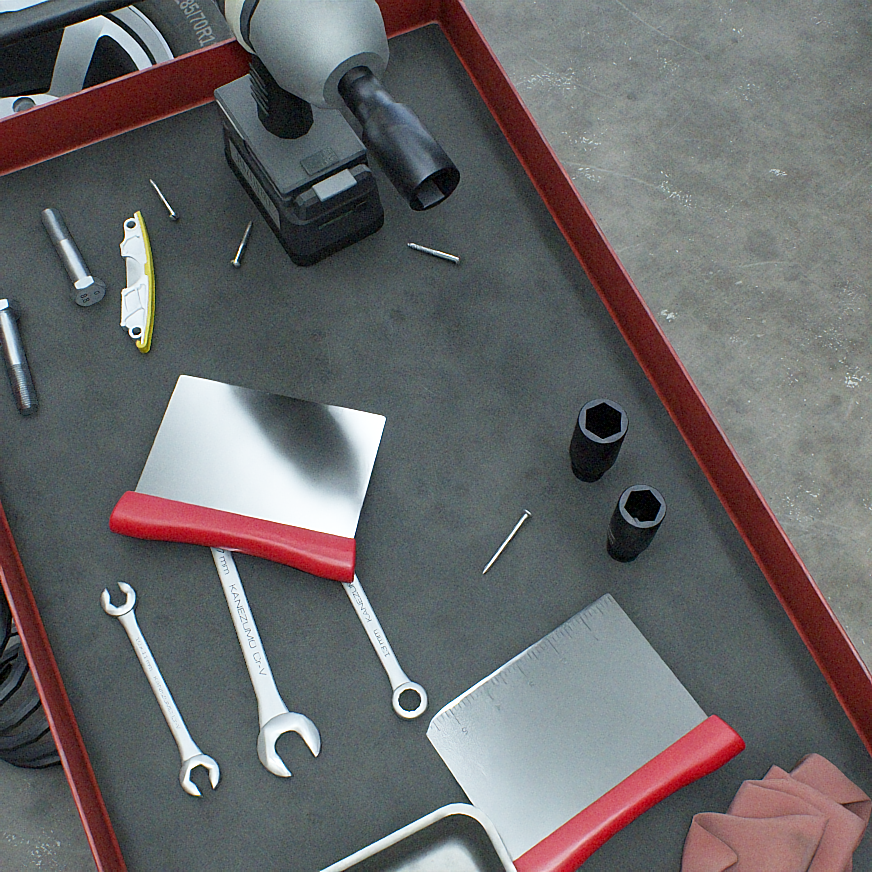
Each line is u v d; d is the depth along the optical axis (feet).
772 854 2.146
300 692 2.536
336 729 2.507
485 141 3.099
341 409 2.790
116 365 2.835
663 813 2.447
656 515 2.436
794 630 2.599
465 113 3.133
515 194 3.035
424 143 2.139
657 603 2.620
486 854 2.370
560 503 2.709
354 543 2.580
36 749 4.859
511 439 2.770
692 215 6.160
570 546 2.670
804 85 6.494
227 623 2.593
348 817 2.438
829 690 2.549
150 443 2.757
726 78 6.508
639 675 2.512
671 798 2.459
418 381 2.826
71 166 3.056
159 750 2.486
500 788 2.442
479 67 3.108
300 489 2.674
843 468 5.616
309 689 2.539
